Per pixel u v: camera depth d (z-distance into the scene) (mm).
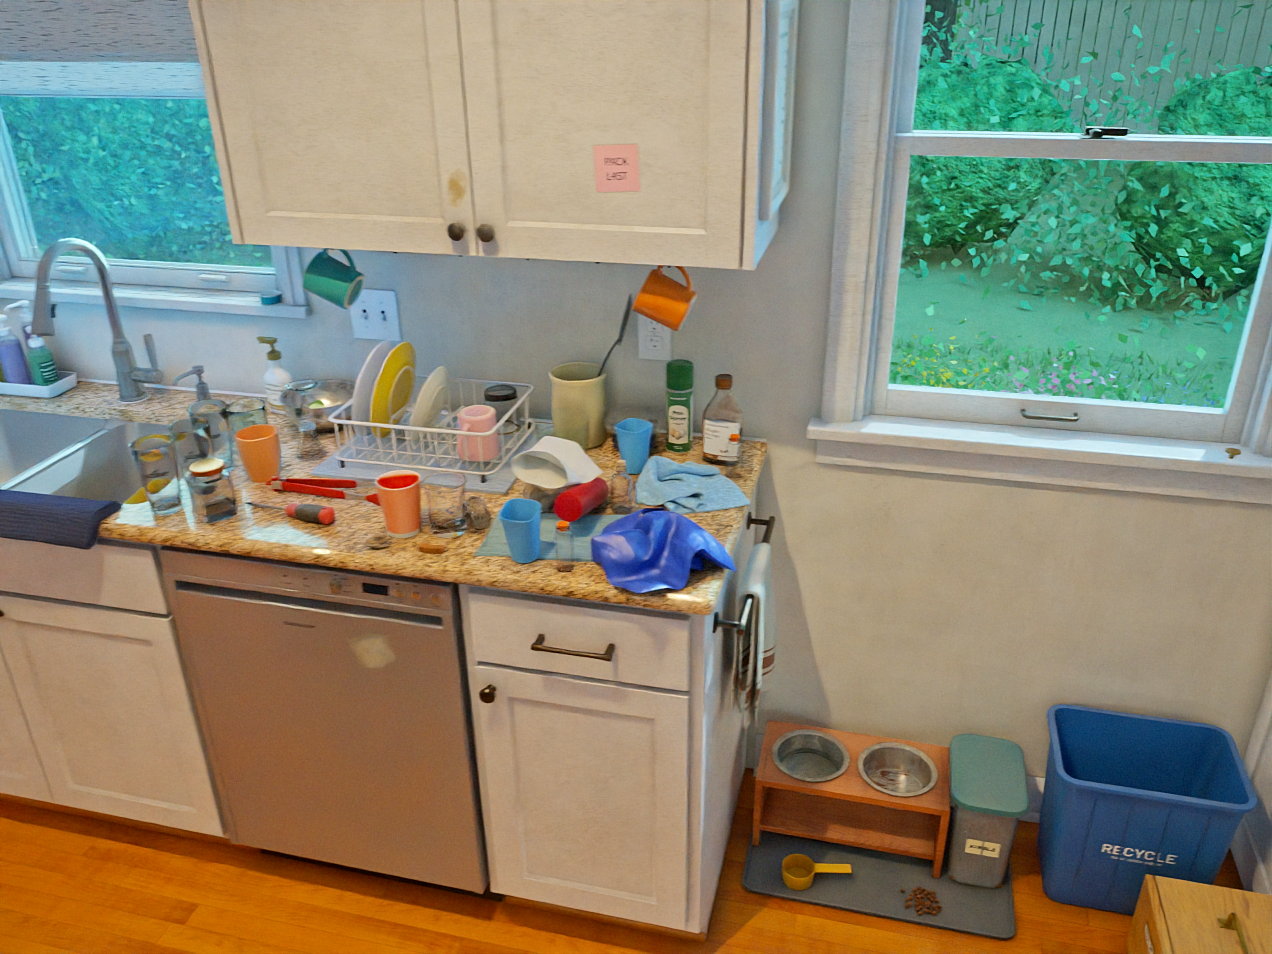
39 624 2154
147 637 2080
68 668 2193
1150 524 2108
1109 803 2092
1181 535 2102
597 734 1900
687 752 1863
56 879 2360
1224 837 2062
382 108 1803
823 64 1888
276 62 1815
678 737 1846
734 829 2463
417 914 2257
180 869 2381
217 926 2237
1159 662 2236
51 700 2253
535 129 1752
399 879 2335
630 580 1739
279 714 2078
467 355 2335
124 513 1989
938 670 2384
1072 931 2190
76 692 2220
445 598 1839
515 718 1934
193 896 2311
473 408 2118
